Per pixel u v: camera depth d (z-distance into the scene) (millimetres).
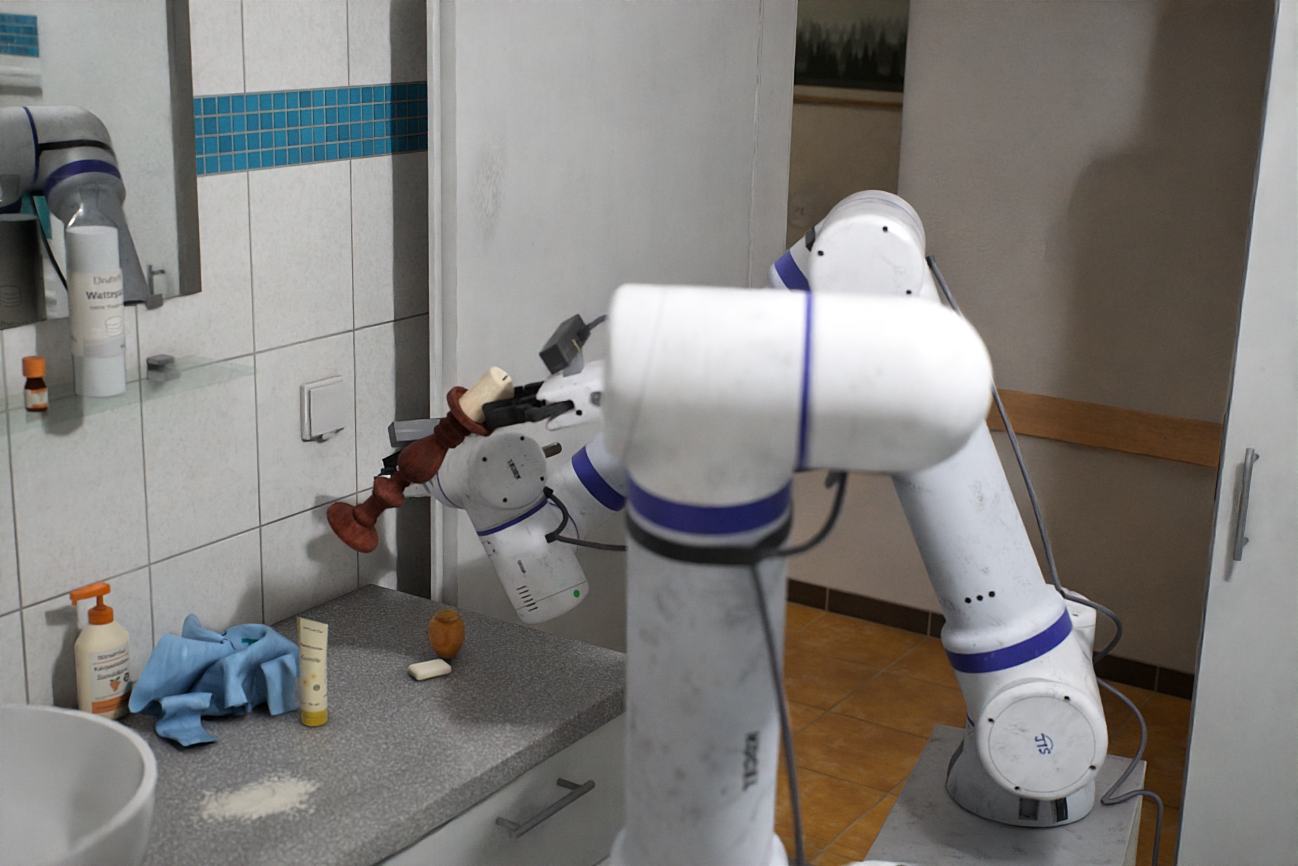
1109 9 4206
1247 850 2679
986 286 4523
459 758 2115
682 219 3059
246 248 2356
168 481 2308
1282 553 2555
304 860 1871
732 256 3243
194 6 2213
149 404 2258
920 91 4509
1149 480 4396
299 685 2311
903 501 2124
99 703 2175
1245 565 2588
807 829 3740
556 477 2345
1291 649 2577
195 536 2366
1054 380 4476
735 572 1342
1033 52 4328
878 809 3838
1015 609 2105
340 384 2533
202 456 2352
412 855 2021
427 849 2044
